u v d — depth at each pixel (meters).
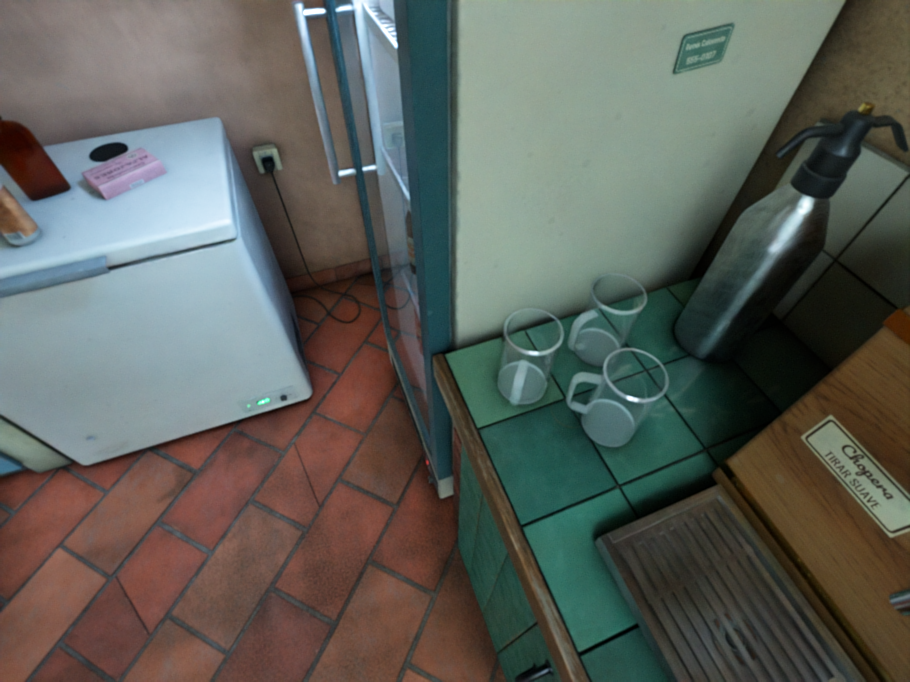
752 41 0.571
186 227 1.036
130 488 1.513
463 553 1.295
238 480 1.535
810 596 0.522
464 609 1.306
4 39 1.124
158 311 1.167
